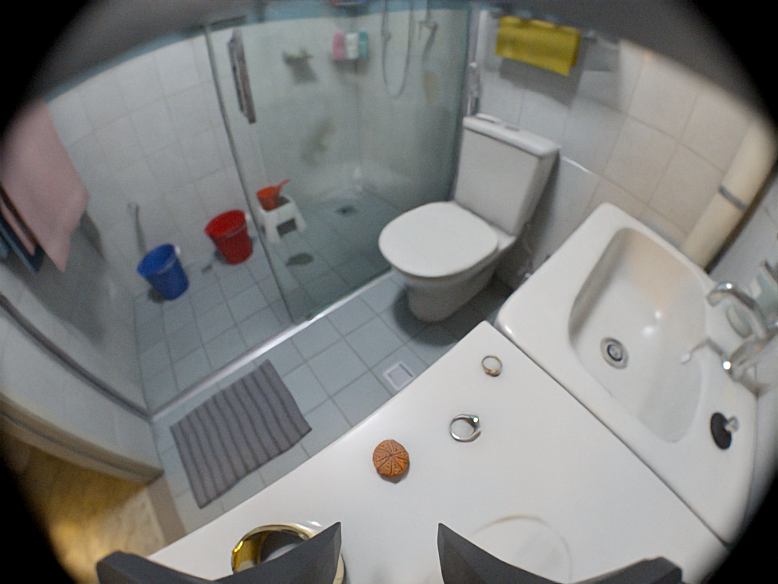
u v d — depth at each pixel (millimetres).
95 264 967
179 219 1329
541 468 176
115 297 1090
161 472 760
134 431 745
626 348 394
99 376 690
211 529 139
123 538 546
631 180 706
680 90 415
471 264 913
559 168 915
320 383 1089
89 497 599
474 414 199
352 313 1322
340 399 1047
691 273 350
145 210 1146
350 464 183
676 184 576
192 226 1415
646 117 554
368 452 189
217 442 884
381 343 1218
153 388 998
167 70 809
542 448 187
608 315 442
